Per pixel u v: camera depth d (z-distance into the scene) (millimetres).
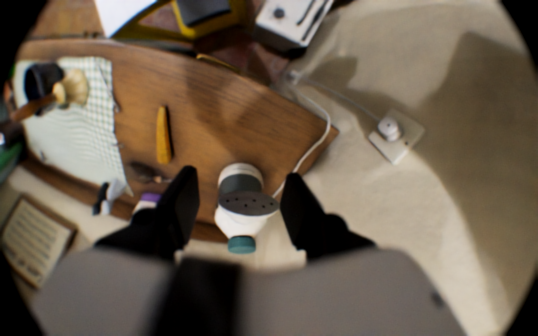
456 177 97
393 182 188
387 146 202
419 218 135
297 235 71
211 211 439
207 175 332
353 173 267
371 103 254
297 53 762
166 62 153
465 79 73
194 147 274
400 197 171
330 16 489
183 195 60
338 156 315
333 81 387
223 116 242
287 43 503
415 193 150
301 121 273
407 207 157
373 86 251
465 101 81
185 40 511
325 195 320
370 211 213
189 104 213
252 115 250
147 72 152
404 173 173
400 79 189
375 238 188
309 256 64
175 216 51
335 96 367
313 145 318
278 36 442
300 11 339
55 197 152
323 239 51
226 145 285
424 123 149
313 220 64
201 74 183
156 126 222
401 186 174
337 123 340
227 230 233
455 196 95
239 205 181
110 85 135
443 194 111
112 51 100
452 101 101
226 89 210
